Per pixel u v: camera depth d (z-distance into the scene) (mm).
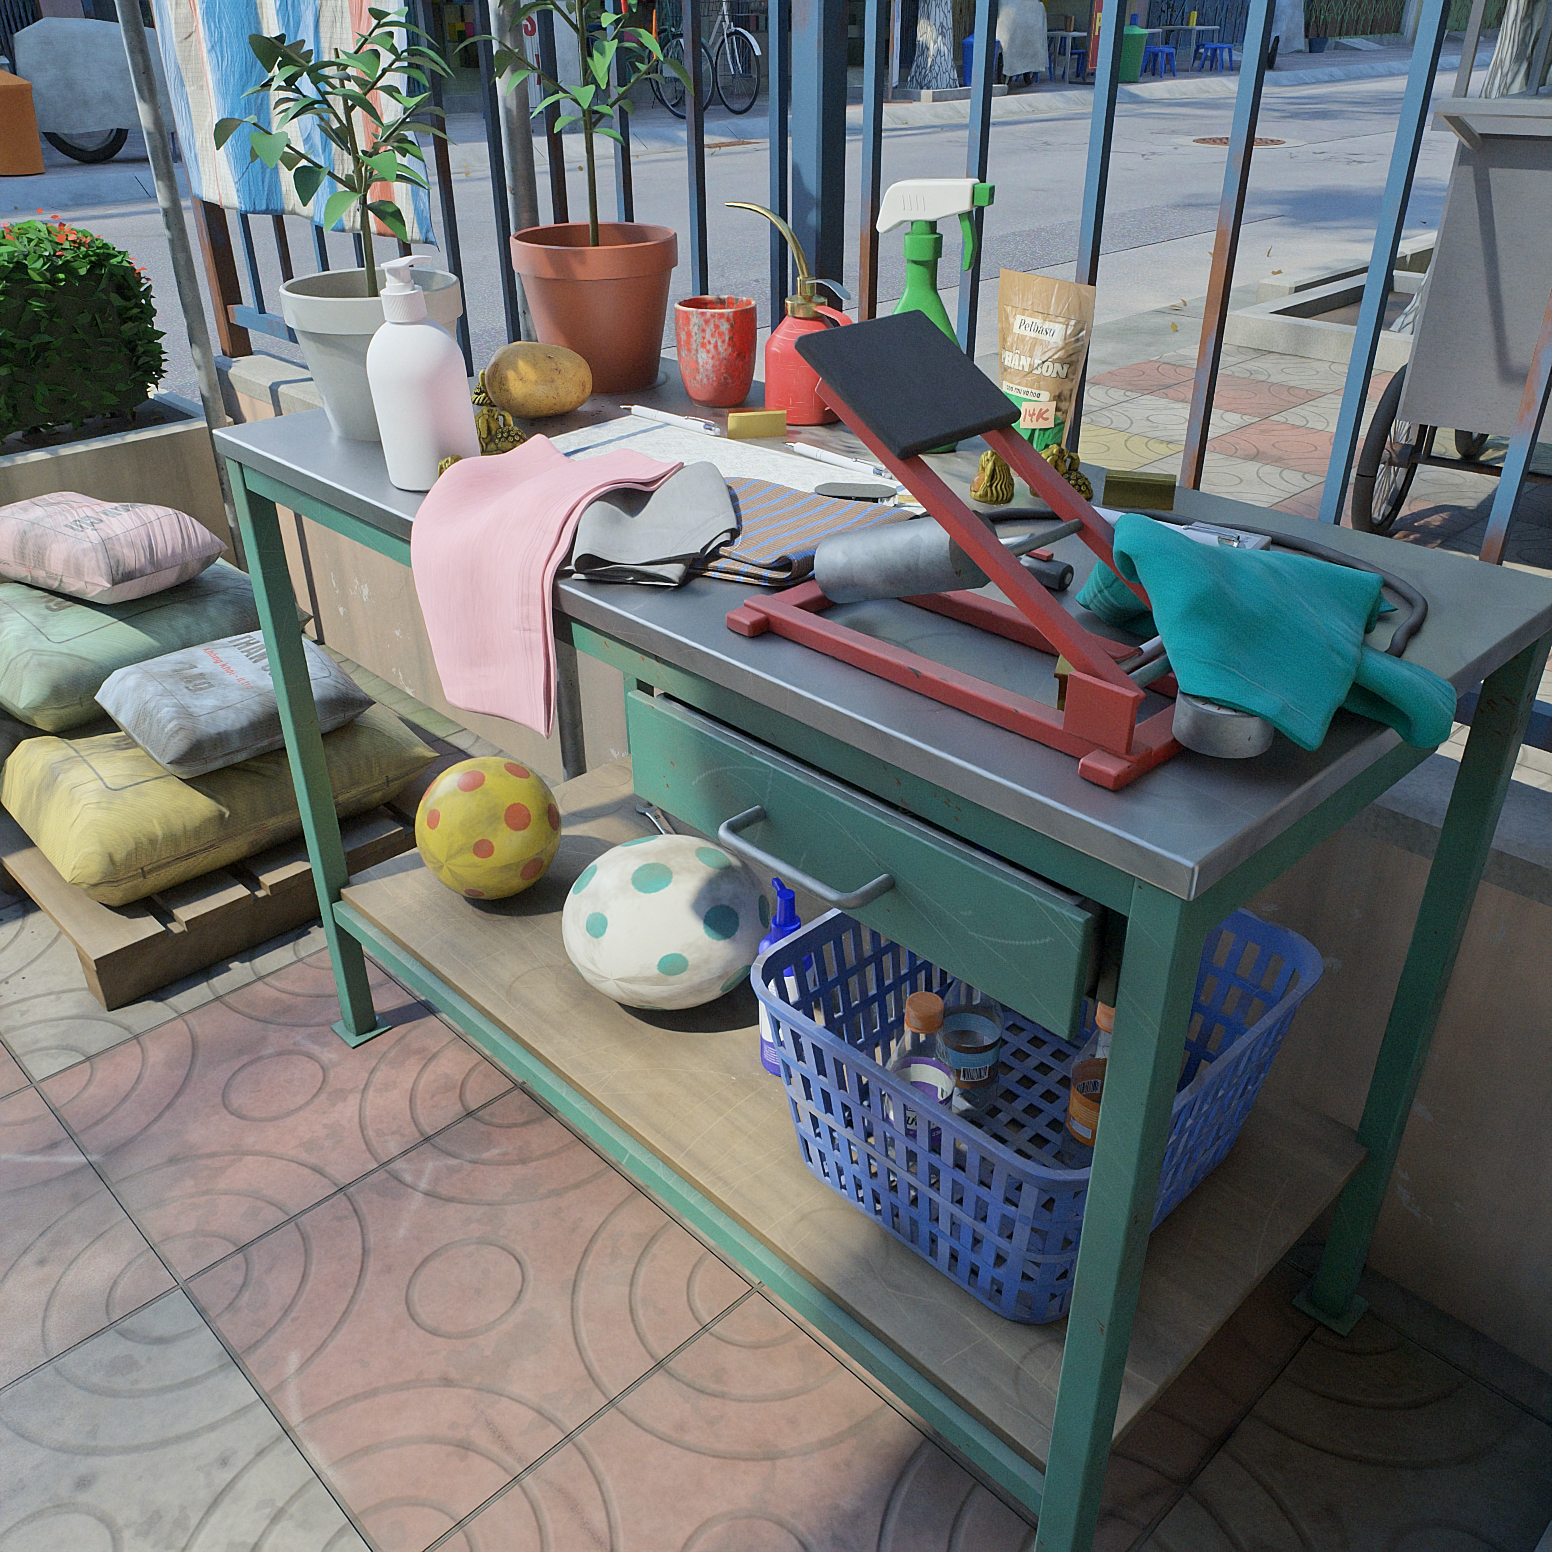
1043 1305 1026
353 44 1672
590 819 1689
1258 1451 1188
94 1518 1144
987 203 1118
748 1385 1247
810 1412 1223
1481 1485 1161
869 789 812
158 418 2549
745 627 878
